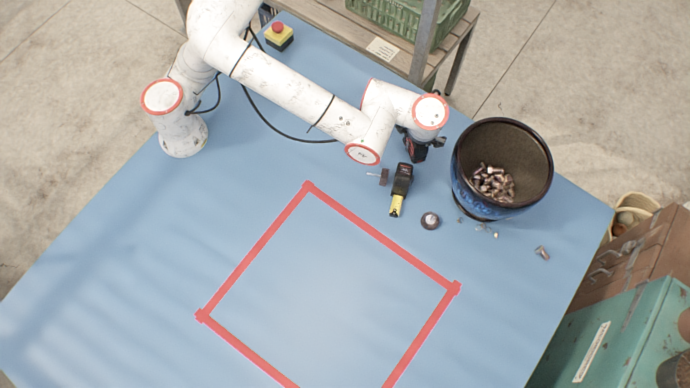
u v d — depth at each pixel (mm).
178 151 1346
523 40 2528
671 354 1035
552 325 1202
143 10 2571
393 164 1379
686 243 1338
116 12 2563
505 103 2356
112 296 1207
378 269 1255
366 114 994
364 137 966
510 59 2471
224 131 1411
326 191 1341
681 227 1359
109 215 1297
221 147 1390
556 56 2491
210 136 1404
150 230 1283
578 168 2220
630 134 2307
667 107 2385
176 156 1366
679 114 2370
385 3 1657
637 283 1239
